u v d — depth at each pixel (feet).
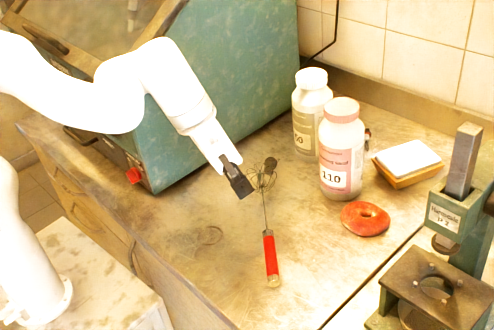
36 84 2.114
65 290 3.367
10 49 2.135
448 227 2.025
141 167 3.497
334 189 3.328
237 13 3.436
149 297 3.279
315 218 3.297
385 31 3.837
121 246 4.276
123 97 2.187
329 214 3.311
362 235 3.105
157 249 3.238
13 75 2.144
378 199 3.372
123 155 3.675
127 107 2.203
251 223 3.327
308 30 4.462
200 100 2.476
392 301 2.604
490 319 2.544
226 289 2.921
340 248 3.069
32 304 3.142
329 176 3.279
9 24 4.086
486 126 3.554
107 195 3.734
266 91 3.994
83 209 4.726
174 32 3.131
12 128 8.638
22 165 9.017
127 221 3.482
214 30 3.353
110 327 3.131
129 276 3.440
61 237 3.827
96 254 3.642
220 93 3.637
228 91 3.687
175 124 2.525
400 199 3.349
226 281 2.967
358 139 3.082
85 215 4.808
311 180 3.605
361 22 3.967
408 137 3.879
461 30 3.368
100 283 3.421
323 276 2.916
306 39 4.540
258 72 3.834
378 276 2.873
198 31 3.261
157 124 3.339
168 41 2.323
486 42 3.281
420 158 3.538
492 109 3.495
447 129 3.821
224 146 2.584
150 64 2.268
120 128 2.255
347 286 2.842
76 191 4.532
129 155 3.562
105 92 2.152
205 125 2.526
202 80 3.461
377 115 4.166
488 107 3.510
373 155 3.752
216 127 2.534
